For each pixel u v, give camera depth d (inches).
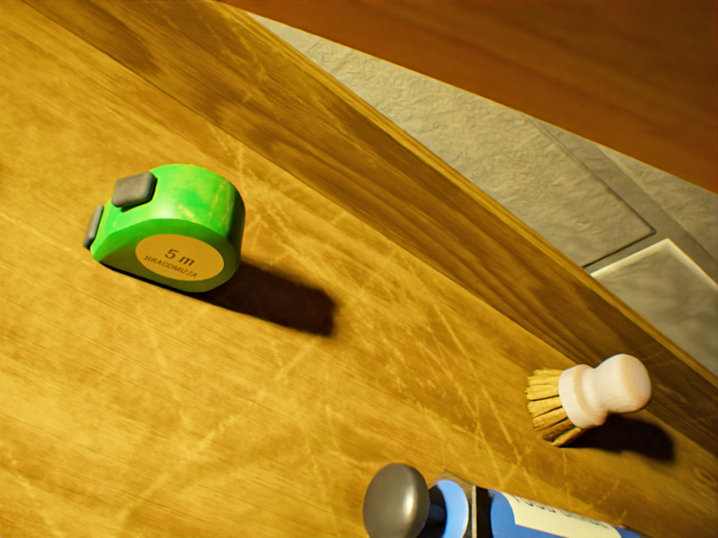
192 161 15.42
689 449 25.86
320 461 14.28
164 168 11.94
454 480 14.66
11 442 10.47
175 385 12.83
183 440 12.46
